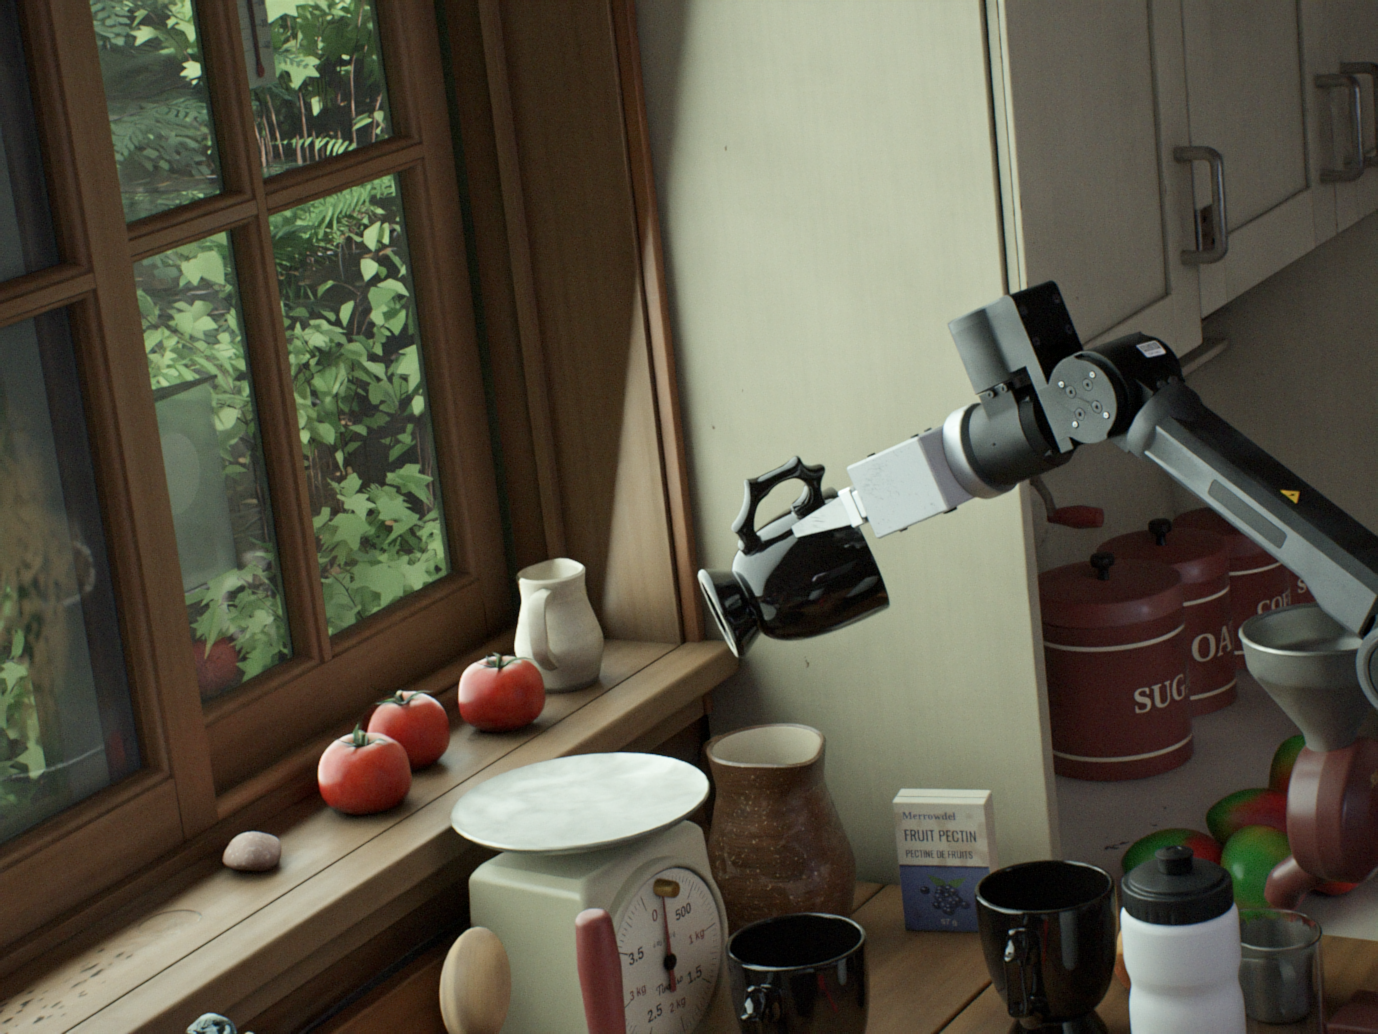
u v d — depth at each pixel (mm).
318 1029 2260
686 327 2605
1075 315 2536
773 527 2352
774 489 2606
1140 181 2632
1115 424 2124
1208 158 2657
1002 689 2551
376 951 2338
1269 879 2300
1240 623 3166
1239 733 3009
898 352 2514
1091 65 2540
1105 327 2586
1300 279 3363
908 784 2620
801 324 2550
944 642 2566
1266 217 2852
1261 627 2274
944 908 2524
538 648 2532
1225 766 2932
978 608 2542
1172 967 2105
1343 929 2566
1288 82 2898
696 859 2332
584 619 2576
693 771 2337
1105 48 2561
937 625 2565
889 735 2617
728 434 2614
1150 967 2113
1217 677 3066
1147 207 2646
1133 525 3417
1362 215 3058
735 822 2482
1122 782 2922
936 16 2418
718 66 2523
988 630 2543
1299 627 2287
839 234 2511
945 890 2519
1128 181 2611
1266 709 3063
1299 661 2190
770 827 2471
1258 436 3435
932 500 2219
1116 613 2883
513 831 2268
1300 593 3287
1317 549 2043
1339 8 2980
